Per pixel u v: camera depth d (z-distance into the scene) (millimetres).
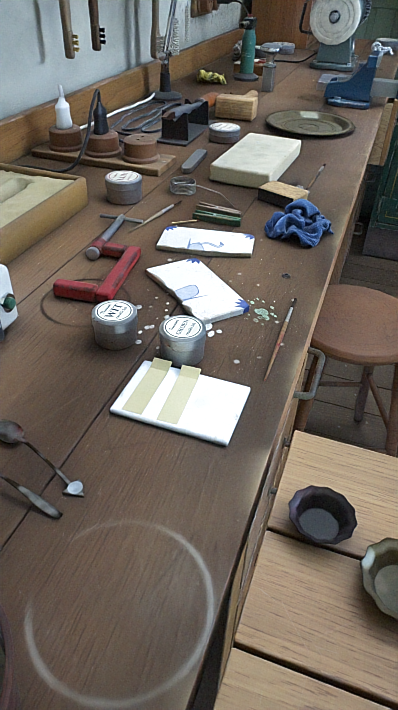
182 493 399
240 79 1594
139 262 682
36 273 653
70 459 422
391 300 1310
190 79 1594
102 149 952
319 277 666
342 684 302
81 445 434
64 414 461
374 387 1456
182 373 499
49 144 988
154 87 1451
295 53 2040
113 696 291
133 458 425
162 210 802
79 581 343
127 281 644
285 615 329
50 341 544
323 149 1086
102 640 314
